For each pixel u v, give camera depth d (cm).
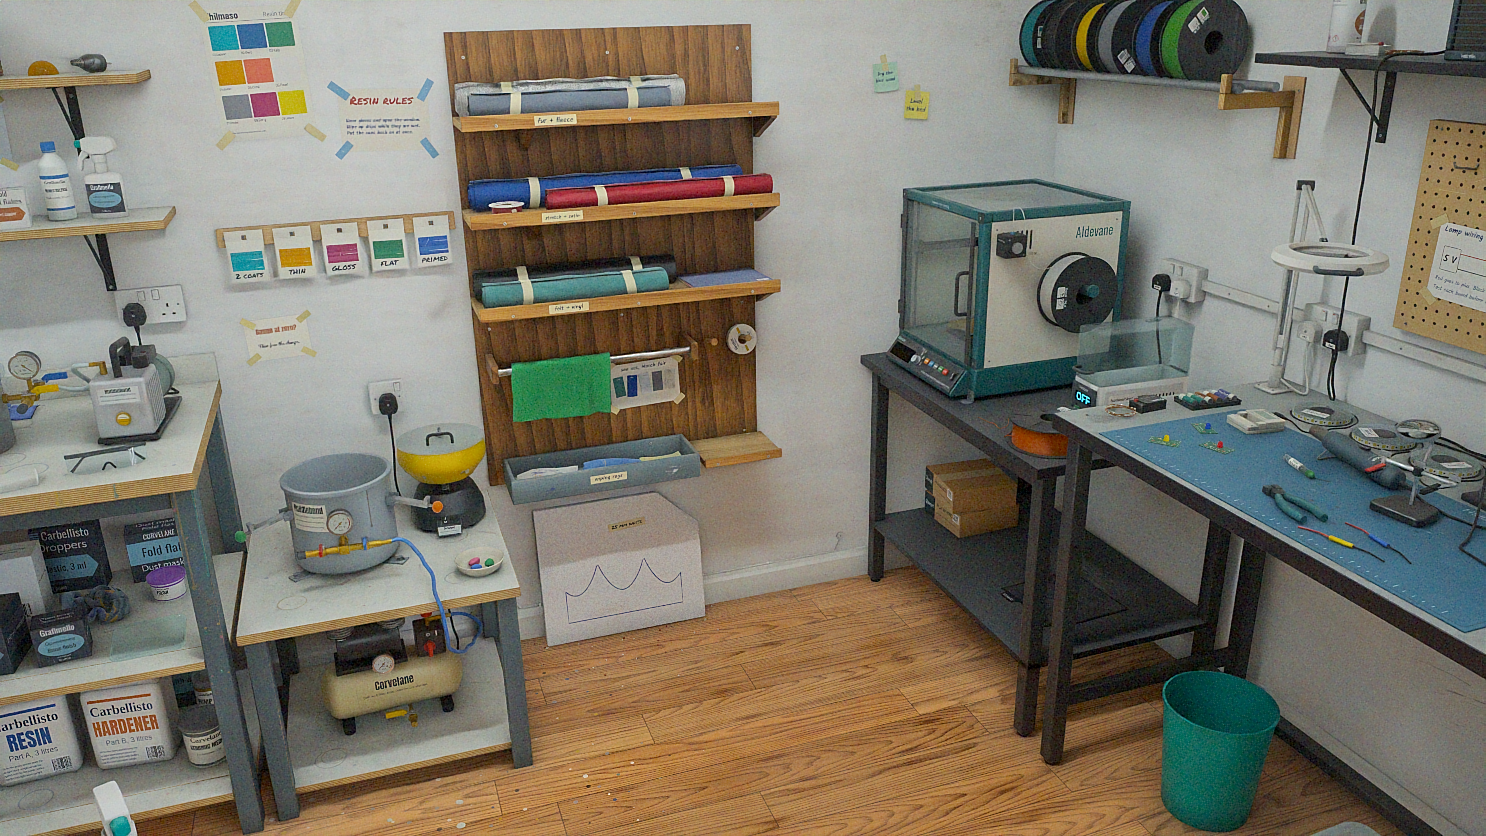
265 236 269.5
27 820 239.3
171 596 259.3
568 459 313.7
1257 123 261.2
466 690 292.5
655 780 267.6
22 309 258.5
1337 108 239.4
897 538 337.7
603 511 322.0
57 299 260.3
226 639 239.0
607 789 264.8
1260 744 237.8
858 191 320.0
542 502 318.0
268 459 288.5
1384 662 246.4
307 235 271.8
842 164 315.7
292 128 265.5
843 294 328.9
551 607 322.0
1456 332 216.4
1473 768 228.2
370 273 282.3
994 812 254.8
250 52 257.4
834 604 344.3
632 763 273.8
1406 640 240.2
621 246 300.5
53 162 241.7
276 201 269.6
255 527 252.7
